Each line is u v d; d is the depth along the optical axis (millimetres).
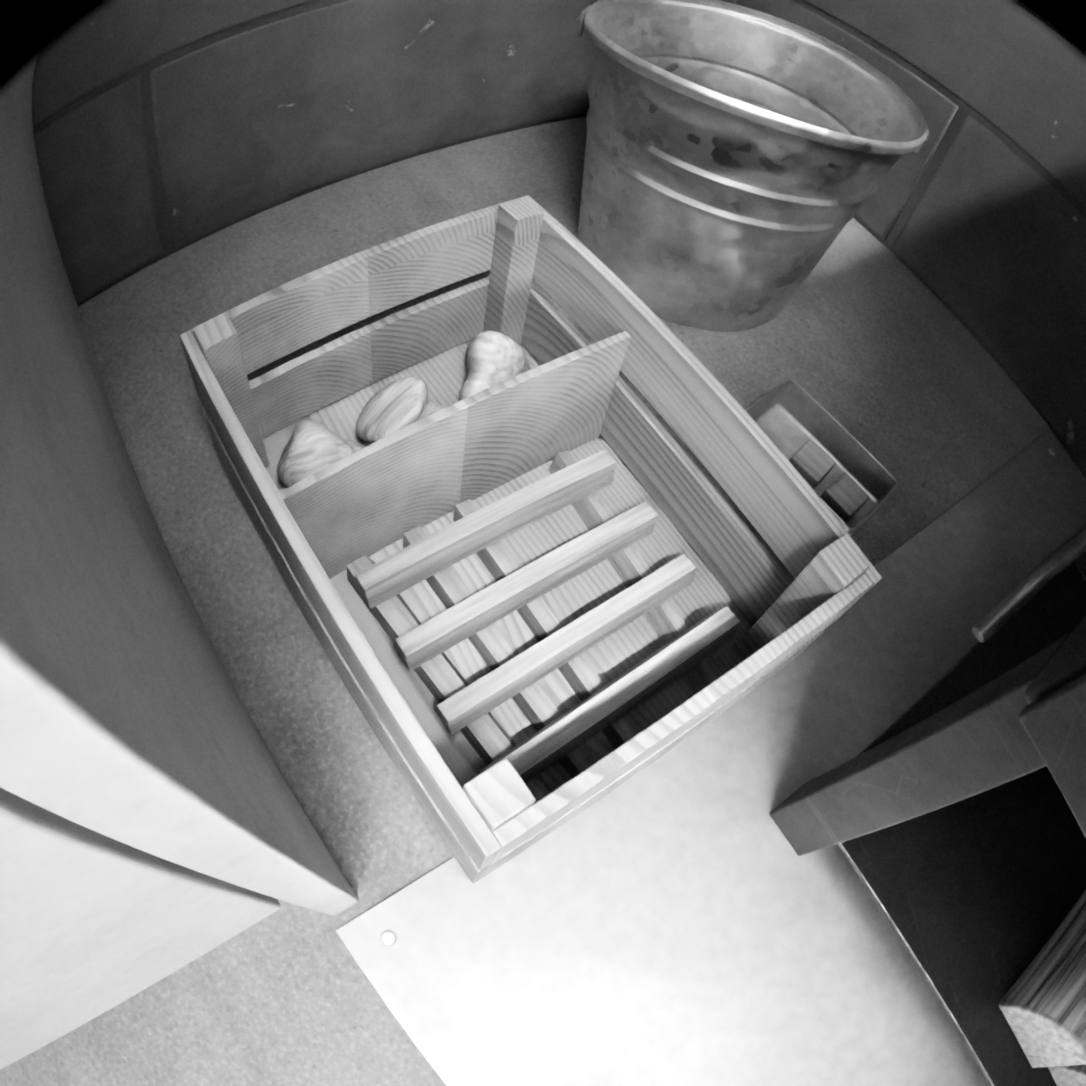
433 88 604
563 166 707
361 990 432
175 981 413
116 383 546
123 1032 392
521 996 444
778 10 599
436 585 505
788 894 488
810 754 523
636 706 485
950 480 633
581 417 530
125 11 272
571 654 483
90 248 519
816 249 552
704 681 505
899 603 576
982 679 496
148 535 370
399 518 498
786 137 409
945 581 591
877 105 497
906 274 736
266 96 499
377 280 464
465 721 462
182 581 500
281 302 427
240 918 268
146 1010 401
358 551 500
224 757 217
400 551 477
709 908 478
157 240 573
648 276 596
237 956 426
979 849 453
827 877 495
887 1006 469
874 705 543
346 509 448
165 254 597
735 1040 450
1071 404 649
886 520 603
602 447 572
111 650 125
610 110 469
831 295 693
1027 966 429
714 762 511
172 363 559
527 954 453
